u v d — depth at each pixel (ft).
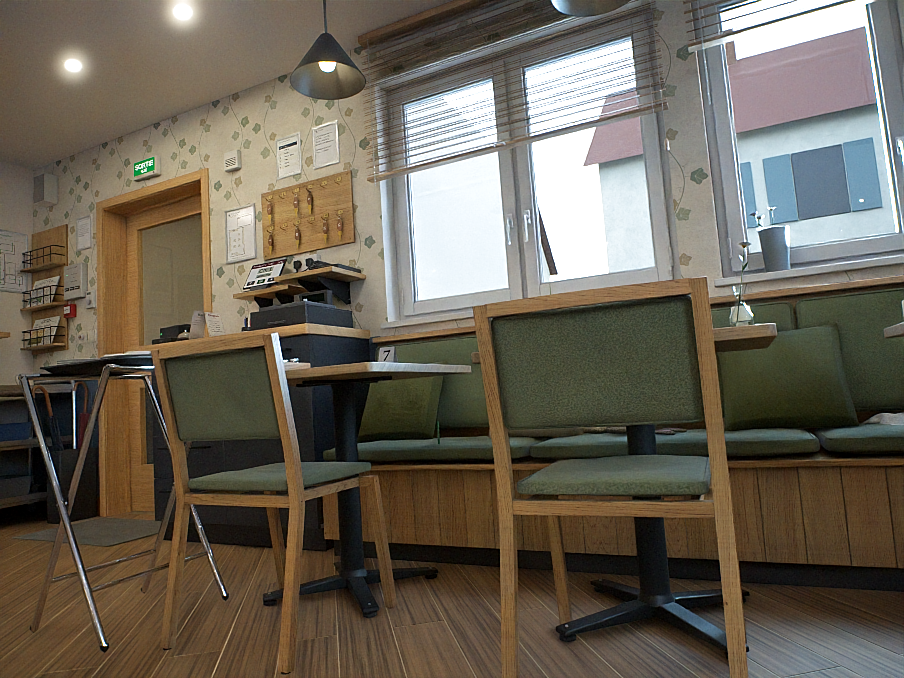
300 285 10.541
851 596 5.625
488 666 4.734
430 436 8.544
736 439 6.203
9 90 11.301
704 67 8.509
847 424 6.359
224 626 5.978
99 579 7.987
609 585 6.048
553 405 4.117
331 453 8.355
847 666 4.305
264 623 5.995
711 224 8.008
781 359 6.830
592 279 8.978
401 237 10.482
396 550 8.051
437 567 7.570
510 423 4.270
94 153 13.932
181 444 5.802
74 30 9.689
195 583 7.538
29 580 8.136
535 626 5.472
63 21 9.446
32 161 14.491
